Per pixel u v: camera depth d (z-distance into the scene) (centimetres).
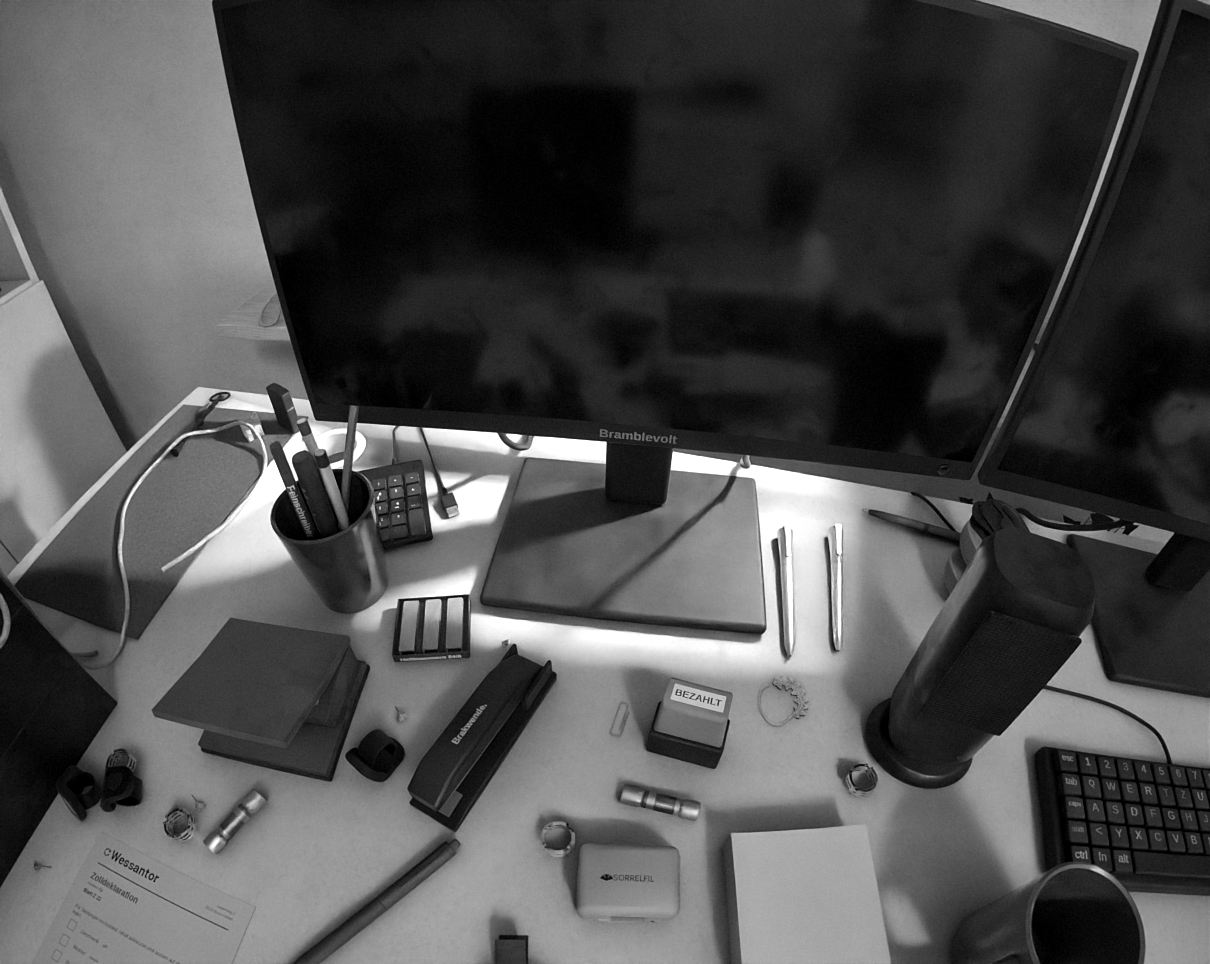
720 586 51.8
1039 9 51.7
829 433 43.9
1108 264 30.8
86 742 38.3
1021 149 28.0
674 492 60.2
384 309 41.0
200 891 32.3
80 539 54.5
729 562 53.7
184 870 33.2
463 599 51.2
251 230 97.4
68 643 45.4
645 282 37.8
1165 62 22.1
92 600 48.9
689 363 41.5
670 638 49.3
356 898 33.5
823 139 30.1
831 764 41.2
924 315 36.4
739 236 34.9
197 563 53.3
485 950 31.9
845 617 50.9
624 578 52.3
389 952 31.3
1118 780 36.3
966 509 61.1
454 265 38.2
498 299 39.7
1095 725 42.0
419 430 68.8
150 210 97.5
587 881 32.9
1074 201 29.2
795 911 31.3
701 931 33.0
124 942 28.9
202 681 37.1
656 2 26.2
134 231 101.5
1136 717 41.5
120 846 33.5
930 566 55.2
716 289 37.5
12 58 76.4
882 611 51.3
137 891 31.5
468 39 28.3
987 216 31.2
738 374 41.6
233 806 37.1
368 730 42.4
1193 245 27.7
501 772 40.7
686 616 49.5
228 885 33.0
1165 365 33.2
